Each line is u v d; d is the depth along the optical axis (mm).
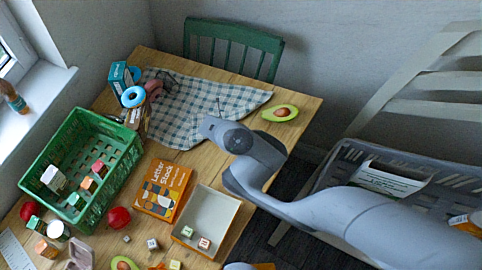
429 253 620
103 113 1470
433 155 1416
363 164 1196
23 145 1344
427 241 625
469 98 1191
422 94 1224
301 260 1632
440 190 1243
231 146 866
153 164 1271
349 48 1193
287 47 1320
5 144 1275
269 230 1729
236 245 1744
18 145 1262
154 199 1207
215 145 1253
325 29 1181
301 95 1238
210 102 1342
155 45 1809
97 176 1280
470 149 1340
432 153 1409
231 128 871
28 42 1359
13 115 1333
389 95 1159
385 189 1207
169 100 1408
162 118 1378
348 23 1130
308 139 1696
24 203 1335
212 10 1391
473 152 1347
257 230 1746
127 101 1280
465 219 1147
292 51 1322
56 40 1233
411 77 1094
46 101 1310
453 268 610
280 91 1270
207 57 1643
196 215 1156
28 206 1312
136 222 1213
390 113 1330
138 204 1217
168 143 1316
